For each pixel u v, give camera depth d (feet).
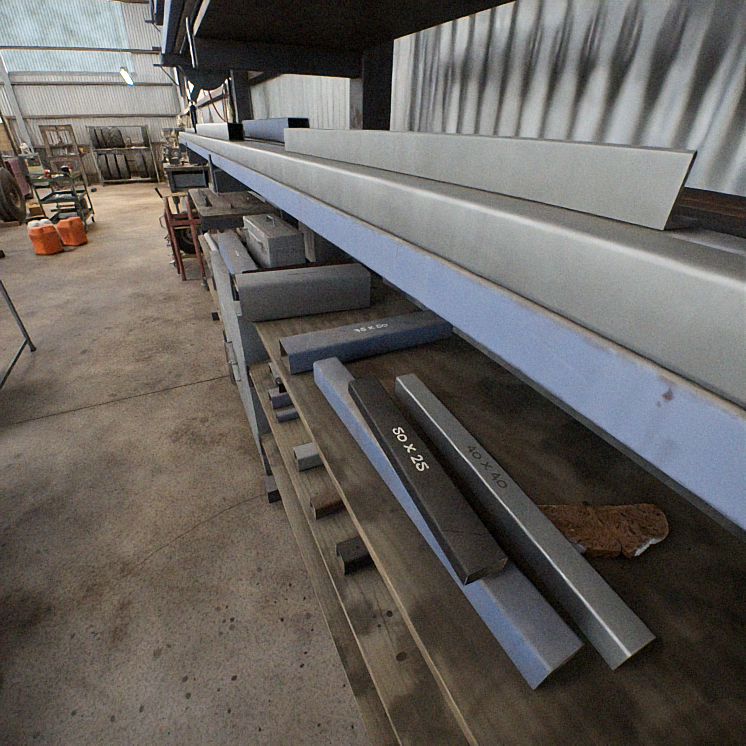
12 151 33.436
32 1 29.022
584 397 0.525
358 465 1.828
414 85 3.862
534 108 2.701
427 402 2.048
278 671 4.026
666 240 0.451
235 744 3.488
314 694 3.861
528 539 1.391
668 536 1.522
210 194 8.725
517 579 1.211
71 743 3.400
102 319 11.184
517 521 1.438
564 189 0.601
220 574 4.918
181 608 4.536
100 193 31.952
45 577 4.754
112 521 5.511
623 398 0.472
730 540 1.502
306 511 2.949
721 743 0.960
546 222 0.523
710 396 0.387
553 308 0.540
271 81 8.221
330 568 2.567
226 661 4.085
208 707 3.725
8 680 3.784
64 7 30.116
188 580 4.832
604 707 1.043
